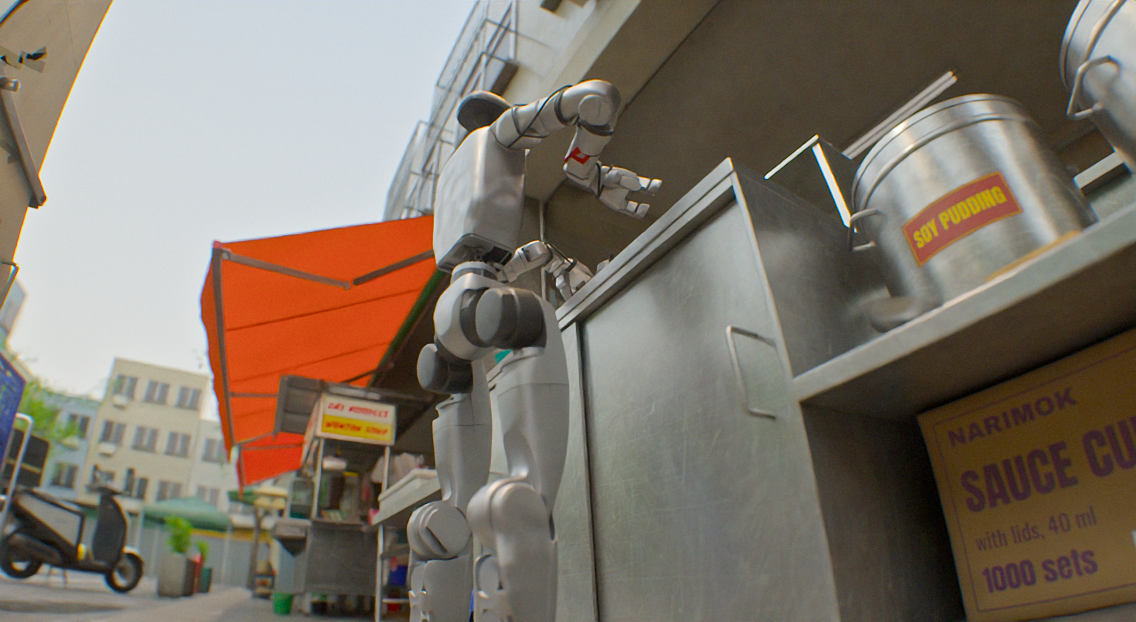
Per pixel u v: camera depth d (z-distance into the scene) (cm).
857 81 336.7
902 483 66.4
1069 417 49.3
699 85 344.0
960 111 61.2
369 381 676.7
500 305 77.6
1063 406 50.2
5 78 57.8
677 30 272.1
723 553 67.3
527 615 60.0
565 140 345.5
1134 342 44.3
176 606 348.1
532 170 369.4
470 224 92.2
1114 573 40.9
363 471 609.4
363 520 634.3
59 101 79.4
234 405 525.8
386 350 604.5
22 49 61.4
